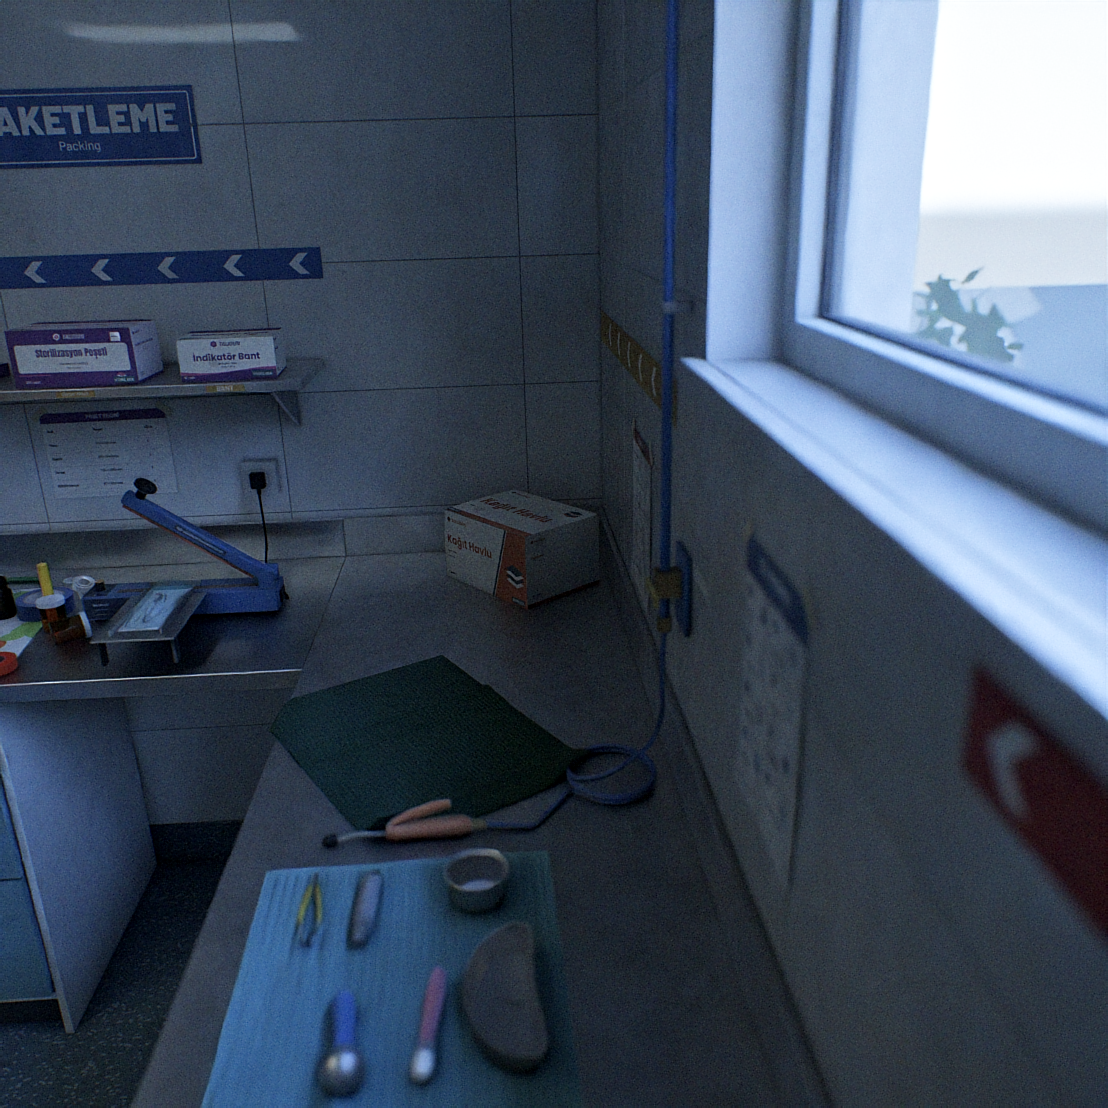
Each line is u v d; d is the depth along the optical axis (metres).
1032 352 0.720
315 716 1.725
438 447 2.450
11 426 2.370
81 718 2.342
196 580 2.180
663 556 1.398
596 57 2.173
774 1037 0.981
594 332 2.377
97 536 2.459
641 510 1.818
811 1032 0.905
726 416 1.000
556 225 2.288
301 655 1.969
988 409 0.708
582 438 2.464
